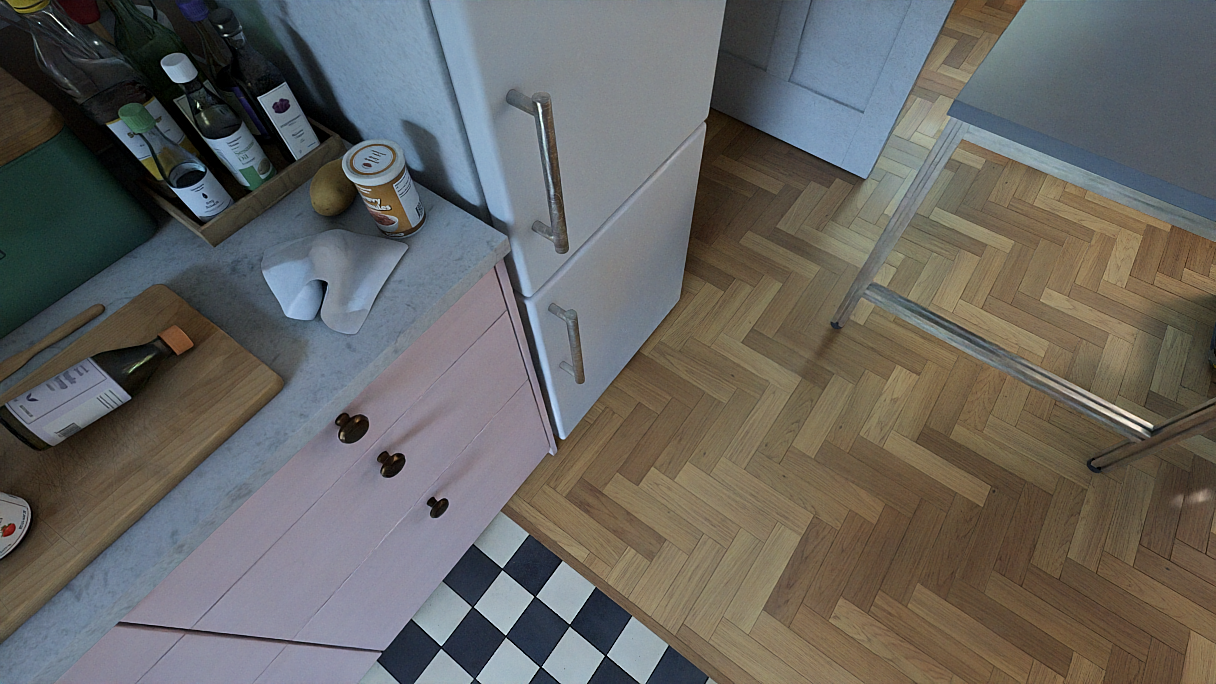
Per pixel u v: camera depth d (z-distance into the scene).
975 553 1.422
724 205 2.033
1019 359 1.451
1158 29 1.185
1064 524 1.456
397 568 1.104
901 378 1.673
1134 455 1.405
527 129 0.723
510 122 0.689
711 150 2.180
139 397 0.644
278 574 0.791
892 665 1.301
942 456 1.551
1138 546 1.427
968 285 1.842
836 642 1.326
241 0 0.810
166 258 0.772
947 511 1.476
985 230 1.959
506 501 1.432
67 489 0.590
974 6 2.656
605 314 1.300
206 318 0.699
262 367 0.661
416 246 0.778
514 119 0.692
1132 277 1.851
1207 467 1.527
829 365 1.698
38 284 0.709
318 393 0.666
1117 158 0.991
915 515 1.471
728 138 2.213
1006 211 2.003
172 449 0.611
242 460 0.625
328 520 0.823
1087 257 1.895
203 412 0.633
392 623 1.228
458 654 1.322
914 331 1.755
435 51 0.622
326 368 0.683
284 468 0.688
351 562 0.943
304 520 0.776
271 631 0.851
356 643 1.127
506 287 0.896
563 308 1.094
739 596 1.378
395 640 1.338
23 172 0.641
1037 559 1.413
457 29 0.567
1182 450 1.552
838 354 1.717
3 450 0.613
